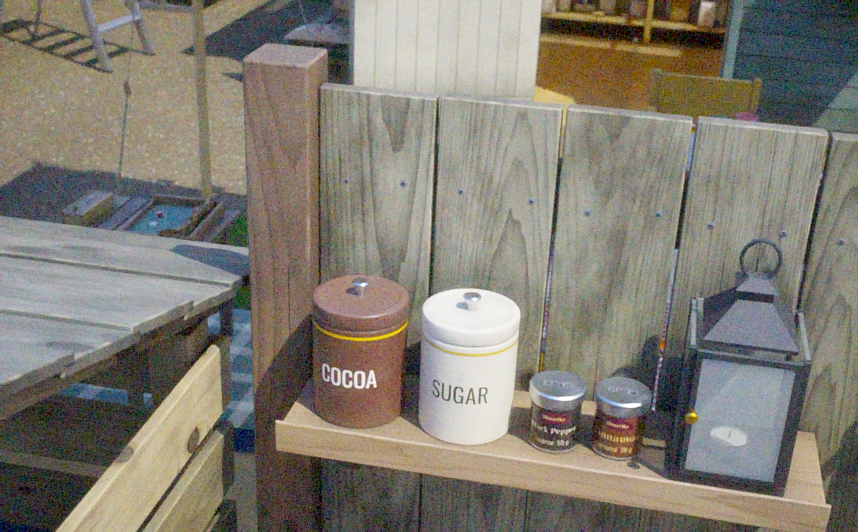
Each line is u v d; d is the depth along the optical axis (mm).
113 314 1028
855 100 6010
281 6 8810
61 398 1450
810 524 1087
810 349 1180
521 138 1148
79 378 1056
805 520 1086
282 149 1172
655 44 8238
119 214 3800
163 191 5252
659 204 1148
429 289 1249
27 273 1193
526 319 1232
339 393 1167
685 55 7986
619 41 8269
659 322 1202
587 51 7960
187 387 1261
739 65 6055
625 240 1171
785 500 1082
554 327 1229
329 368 1161
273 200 1199
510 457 1125
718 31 8054
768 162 1108
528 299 1221
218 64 7239
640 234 1165
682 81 4255
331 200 1219
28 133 5888
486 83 6208
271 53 1160
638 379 1235
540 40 8186
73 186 5257
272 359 1282
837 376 1186
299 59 1145
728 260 1158
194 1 4025
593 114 1123
